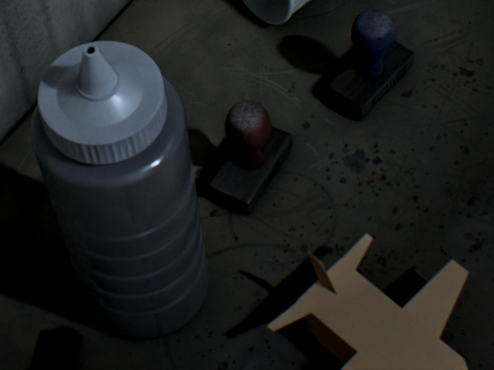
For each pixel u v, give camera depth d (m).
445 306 0.758
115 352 0.805
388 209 0.849
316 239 0.841
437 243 0.828
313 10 0.966
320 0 0.971
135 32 0.972
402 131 0.887
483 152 0.868
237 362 0.791
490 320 0.787
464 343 0.779
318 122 0.901
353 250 0.791
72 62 0.676
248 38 0.956
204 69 0.942
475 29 0.936
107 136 0.643
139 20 0.979
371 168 0.871
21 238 0.867
